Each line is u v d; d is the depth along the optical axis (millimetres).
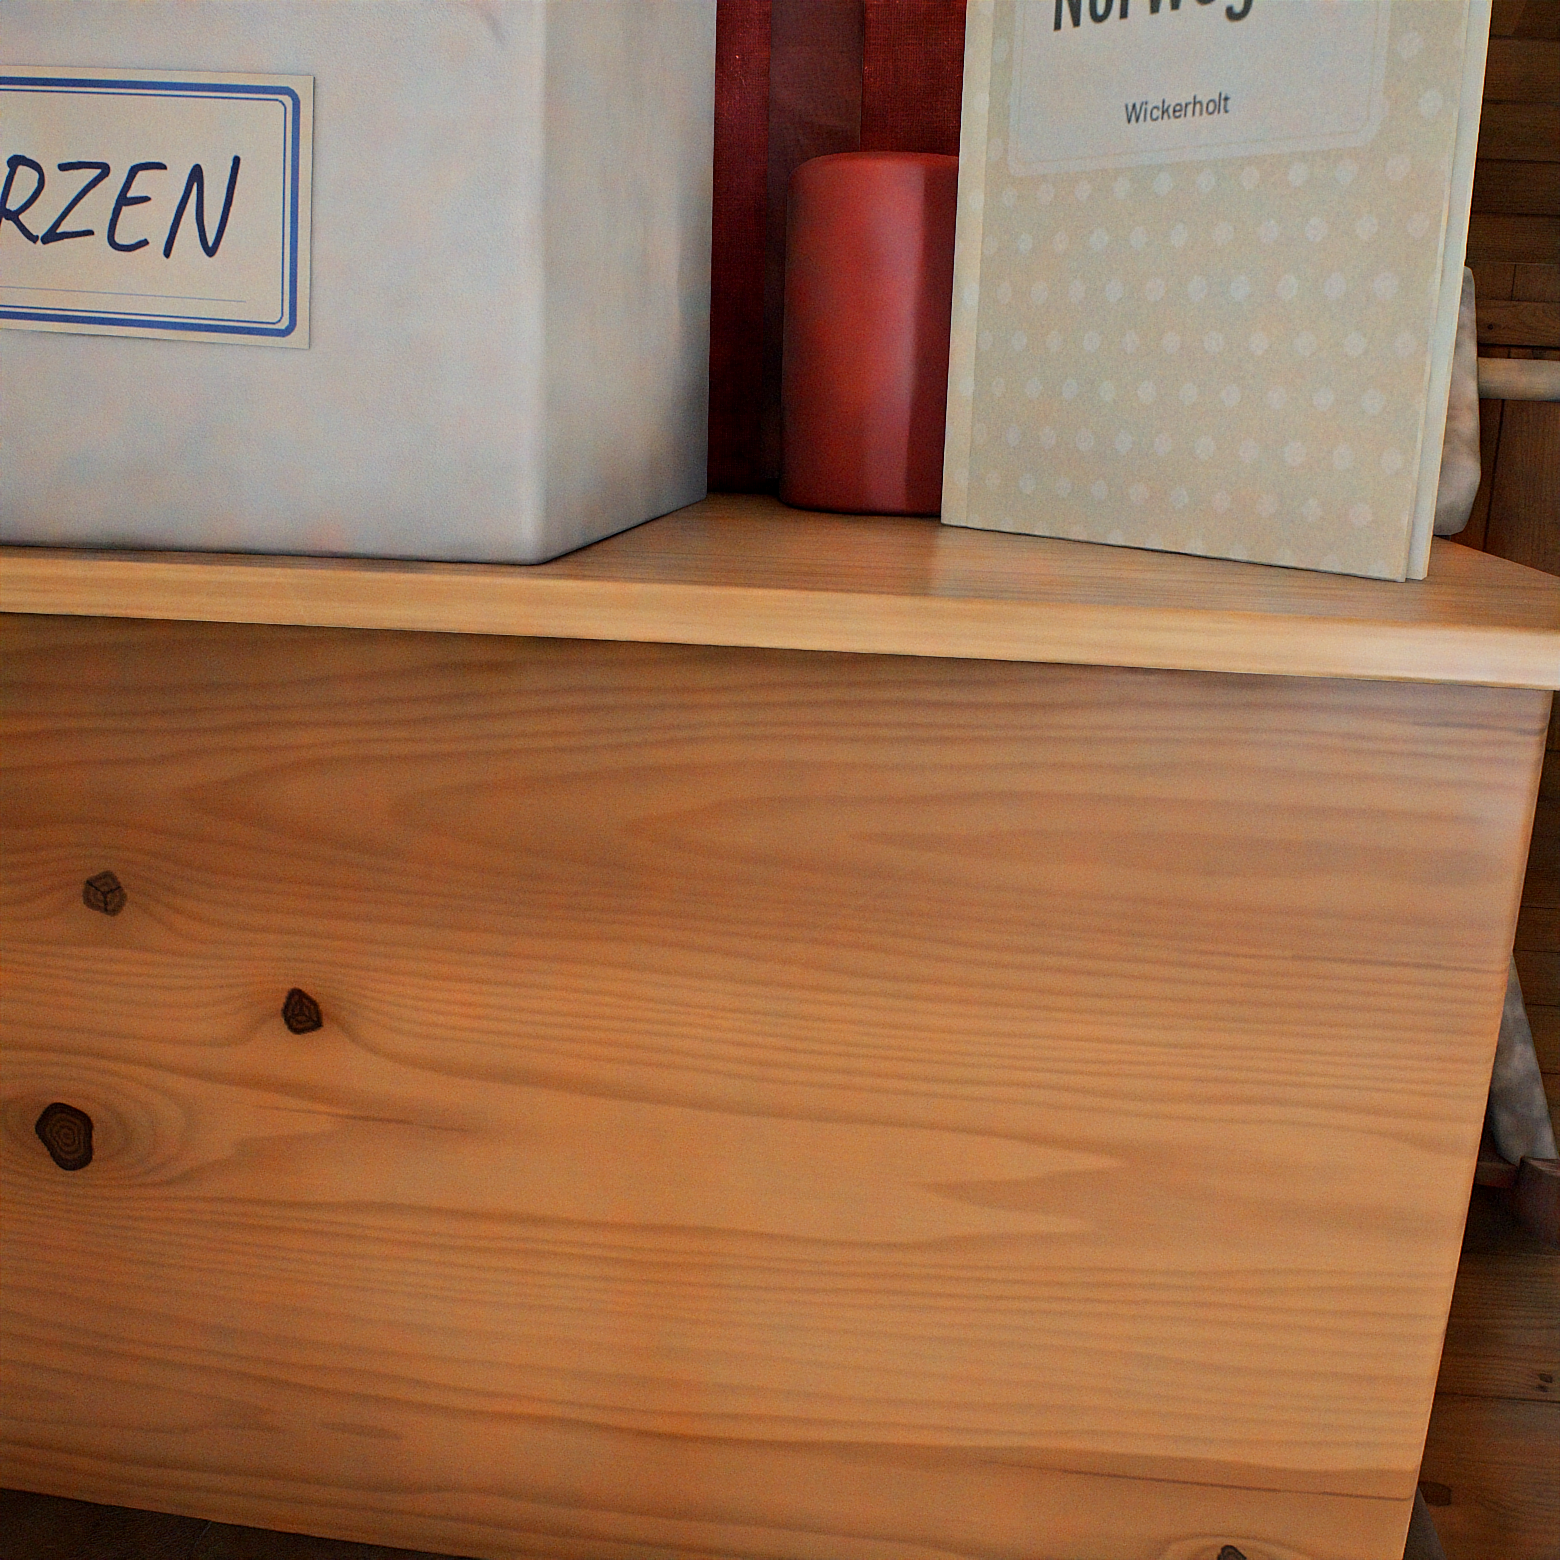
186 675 367
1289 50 351
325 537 334
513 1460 412
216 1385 419
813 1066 371
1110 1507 392
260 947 383
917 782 350
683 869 363
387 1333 407
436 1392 410
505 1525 418
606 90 356
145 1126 401
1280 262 361
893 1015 365
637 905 367
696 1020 372
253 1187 401
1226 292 374
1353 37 339
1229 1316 374
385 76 308
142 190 319
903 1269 382
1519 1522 709
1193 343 383
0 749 379
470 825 367
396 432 326
